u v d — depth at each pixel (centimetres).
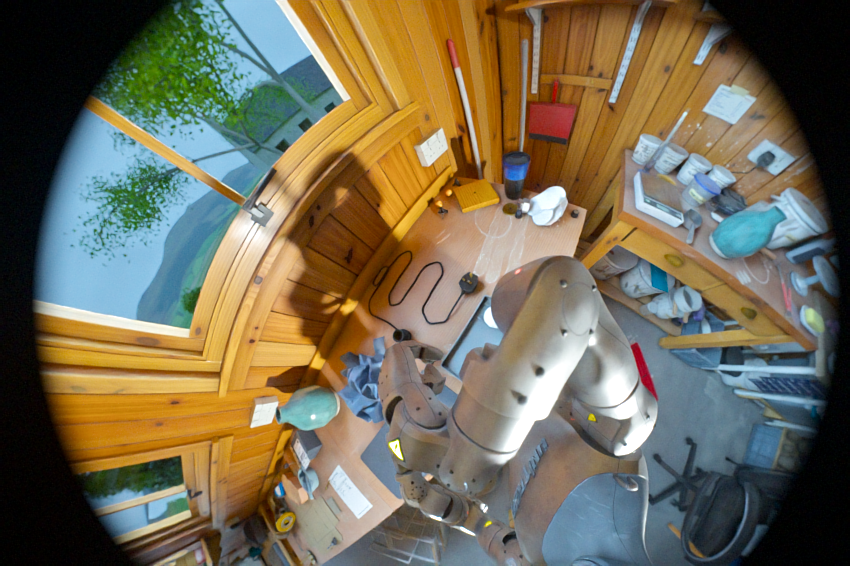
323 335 53.1
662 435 48.0
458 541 67.3
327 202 33.2
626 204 35.8
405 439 9.2
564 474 10.2
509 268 44.1
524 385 6.8
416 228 60.7
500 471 7.4
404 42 17.9
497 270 45.1
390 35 15.1
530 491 12.1
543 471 12.4
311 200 28.7
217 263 21.0
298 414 34.4
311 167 27.2
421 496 17.8
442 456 8.8
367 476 37.5
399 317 51.1
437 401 13.0
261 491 42.8
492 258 46.7
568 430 13.5
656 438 49.5
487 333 40.8
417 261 55.4
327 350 55.9
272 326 35.4
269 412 38.9
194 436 17.3
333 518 33.7
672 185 25.8
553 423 16.5
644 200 30.4
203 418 20.3
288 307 38.0
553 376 6.8
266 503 46.4
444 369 41.8
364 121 28.9
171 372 13.8
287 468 47.9
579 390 9.9
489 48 30.6
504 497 75.1
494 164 89.5
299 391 39.8
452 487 7.4
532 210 44.7
